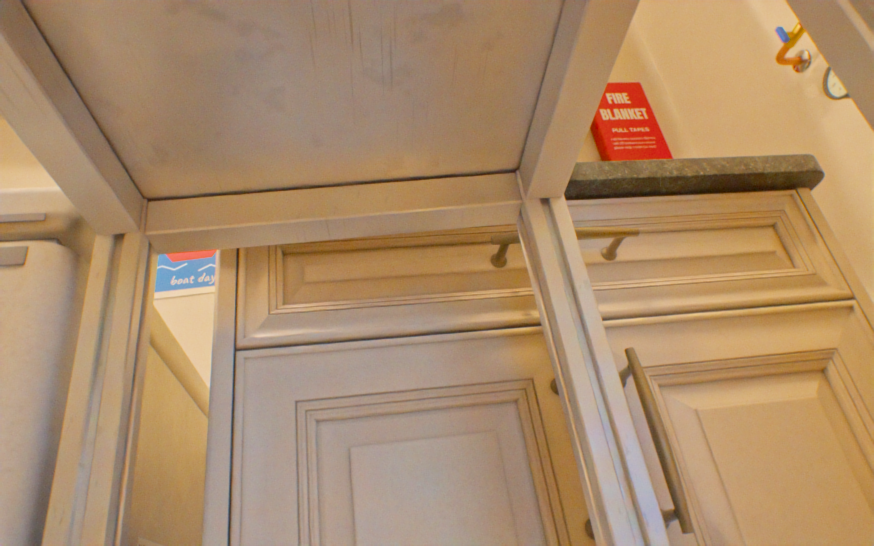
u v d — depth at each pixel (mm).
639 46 1760
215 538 465
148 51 396
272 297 577
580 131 469
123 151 472
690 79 1561
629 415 445
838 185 1127
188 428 820
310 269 597
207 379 1115
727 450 548
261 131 473
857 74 174
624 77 1681
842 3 178
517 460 531
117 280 489
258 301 576
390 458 511
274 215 523
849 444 573
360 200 535
